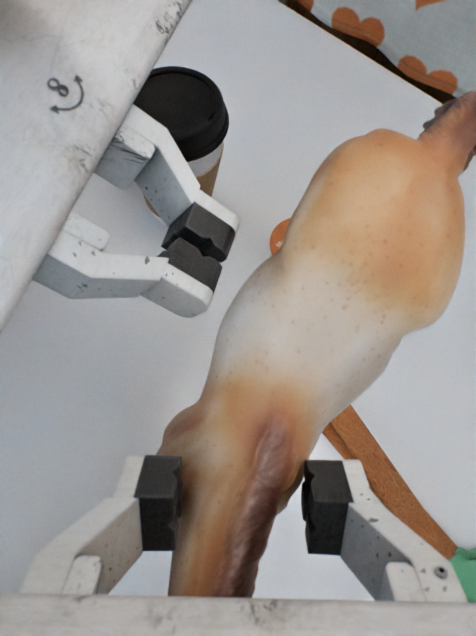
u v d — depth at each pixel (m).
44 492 0.293
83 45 0.127
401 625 0.078
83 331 0.333
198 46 0.445
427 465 0.321
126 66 0.133
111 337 0.334
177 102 0.281
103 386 0.321
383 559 0.106
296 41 0.460
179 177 0.144
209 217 0.147
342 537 0.118
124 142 0.136
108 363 0.327
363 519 0.109
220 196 0.386
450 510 0.311
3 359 0.321
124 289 0.136
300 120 0.423
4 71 0.114
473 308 0.369
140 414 0.316
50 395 0.315
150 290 0.143
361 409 0.331
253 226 0.378
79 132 0.120
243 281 0.359
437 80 0.446
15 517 0.287
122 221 0.369
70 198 0.116
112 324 0.337
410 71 0.451
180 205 0.149
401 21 0.430
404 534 0.104
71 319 0.336
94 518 0.106
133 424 0.313
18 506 0.289
